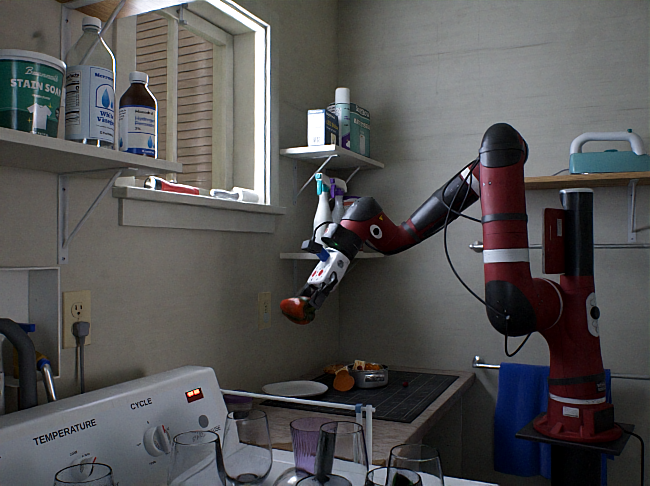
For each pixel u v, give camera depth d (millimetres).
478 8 2126
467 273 2134
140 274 1337
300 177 2059
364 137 2198
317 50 2190
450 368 2156
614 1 1931
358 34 2328
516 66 2067
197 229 1521
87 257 1197
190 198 1434
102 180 1235
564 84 1998
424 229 1615
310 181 2130
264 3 1842
